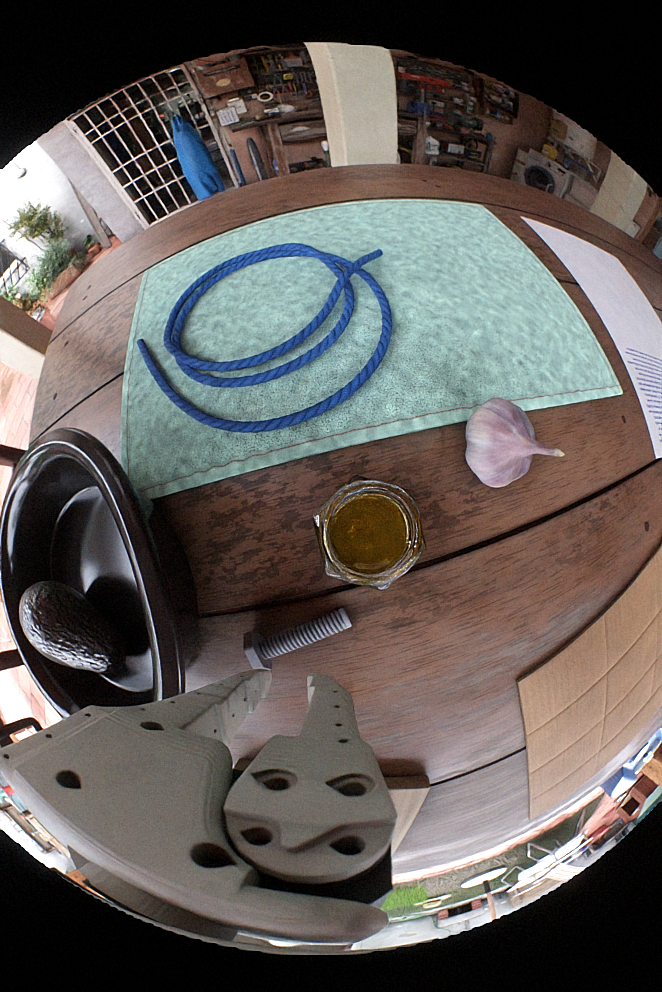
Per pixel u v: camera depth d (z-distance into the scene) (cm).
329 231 22.7
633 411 16.4
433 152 88.5
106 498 12.4
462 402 18.6
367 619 18.3
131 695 16.9
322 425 19.6
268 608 19.2
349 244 22.0
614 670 13.4
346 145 38.2
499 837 11.3
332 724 5.6
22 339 63.9
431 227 21.4
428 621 17.7
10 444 137.6
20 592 15.8
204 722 5.5
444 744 15.9
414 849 13.2
